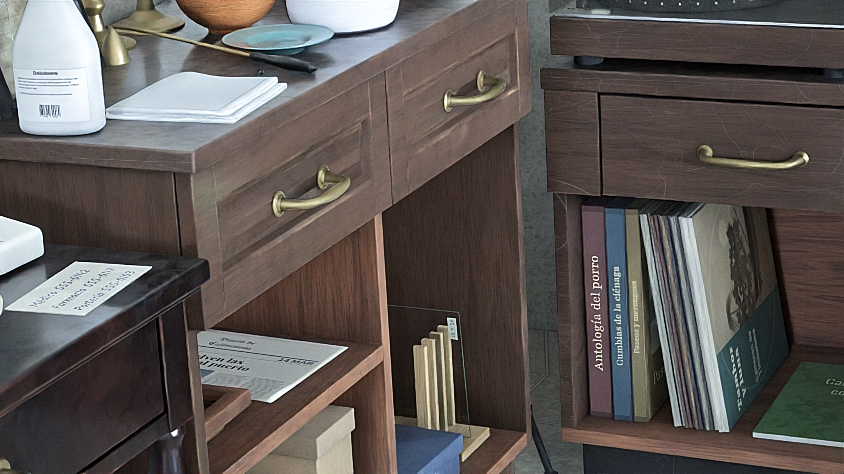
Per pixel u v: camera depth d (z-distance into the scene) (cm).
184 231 199.4
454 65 249.7
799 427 302.1
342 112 224.2
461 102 247.6
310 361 238.4
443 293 284.1
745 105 280.2
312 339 245.1
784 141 279.4
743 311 312.8
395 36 235.6
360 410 246.1
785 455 295.2
